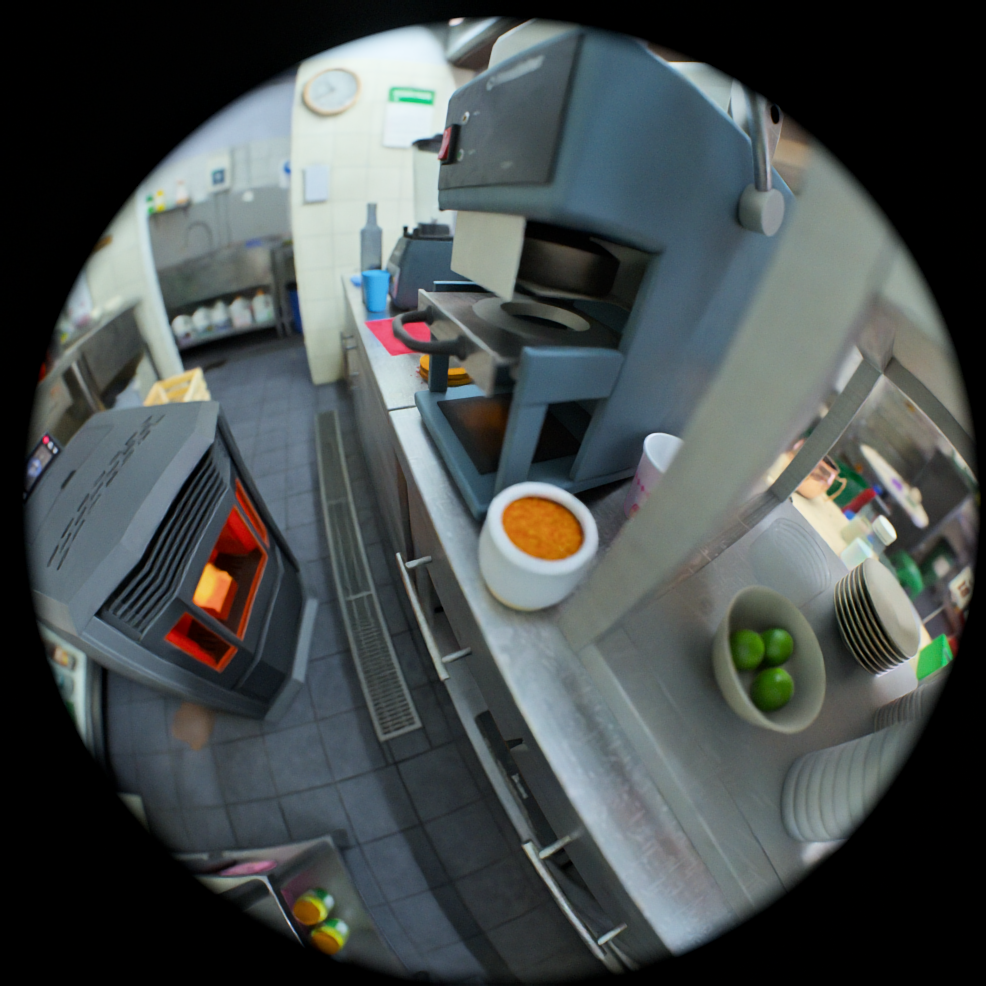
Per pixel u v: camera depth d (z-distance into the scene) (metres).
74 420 0.853
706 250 0.176
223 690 0.547
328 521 1.298
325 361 1.925
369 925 0.339
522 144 0.122
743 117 0.113
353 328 0.833
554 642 0.249
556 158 0.111
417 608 0.354
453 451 0.336
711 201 0.143
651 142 0.105
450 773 0.772
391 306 0.761
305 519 1.281
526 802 0.552
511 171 0.139
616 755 0.191
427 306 0.277
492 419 0.382
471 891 0.529
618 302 0.245
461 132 0.164
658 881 0.122
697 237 0.165
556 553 0.231
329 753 0.736
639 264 0.259
